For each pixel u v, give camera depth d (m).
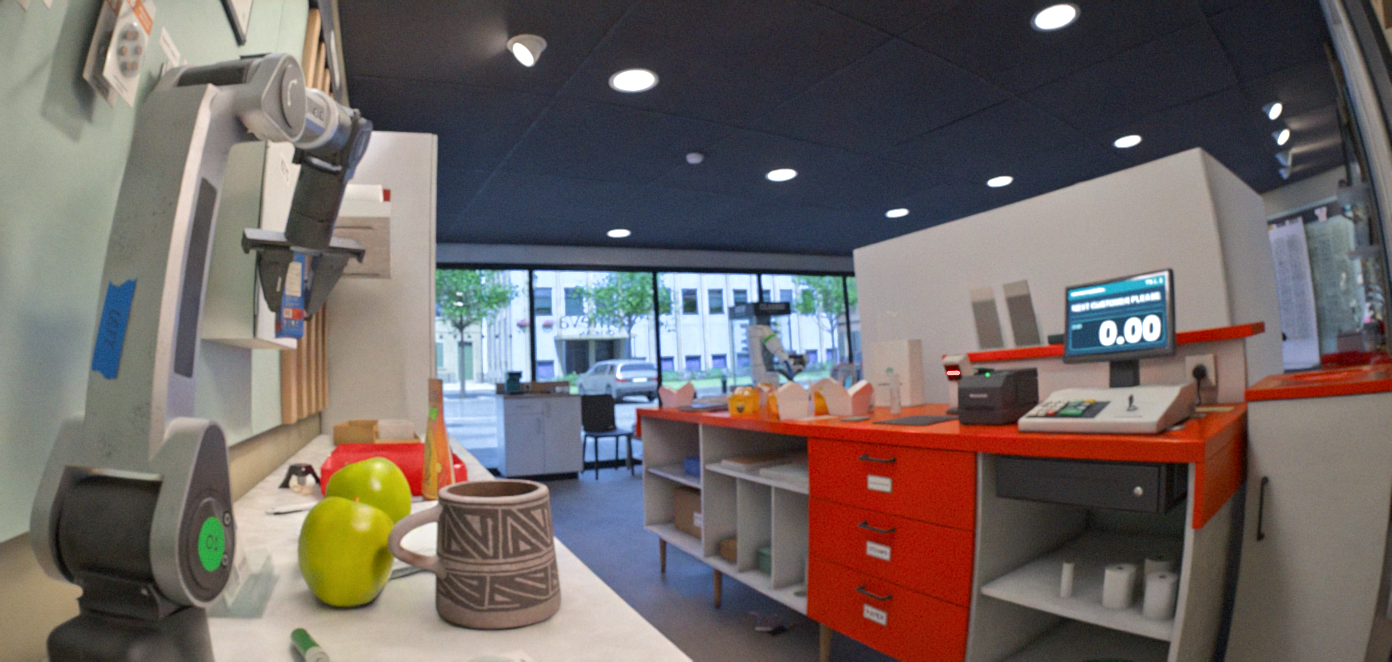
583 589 0.505
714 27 2.304
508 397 5.669
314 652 0.335
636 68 2.670
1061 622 1.181
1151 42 1.892
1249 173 3.357
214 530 0.242
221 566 0.244
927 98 2.847
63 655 0.176
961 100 2.829
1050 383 1.374
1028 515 1.170
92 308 0.383
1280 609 0.530
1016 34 2.096
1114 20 1.815
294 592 0.474
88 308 0.376
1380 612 0.572
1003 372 1.246
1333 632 0.398
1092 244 1.489
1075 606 0.859
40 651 0.270
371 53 2.415
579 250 6.640
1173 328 0.856
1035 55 2.242
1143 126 2.825
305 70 1.289
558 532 3.812
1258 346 1.163
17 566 0.268
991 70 2.453
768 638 1.990
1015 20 1.991
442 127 3.277
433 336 2.104
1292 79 1.764
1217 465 0.640
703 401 2.962
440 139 3.451
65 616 0.313
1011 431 1.100
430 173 2.183
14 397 0.271
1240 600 0.626
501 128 3.337
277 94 0.341
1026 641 1.131
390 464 0.602
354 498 0.502
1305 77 1.693
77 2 0.313
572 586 0.514
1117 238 1.397
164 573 0.206
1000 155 3.637
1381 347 0.793
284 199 0.832
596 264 6.709
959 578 1.126
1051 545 1.192
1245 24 1.508
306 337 1.507
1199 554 0.630
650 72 2.697
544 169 4.072
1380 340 0.792
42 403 0.303
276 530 0.682
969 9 1.977
